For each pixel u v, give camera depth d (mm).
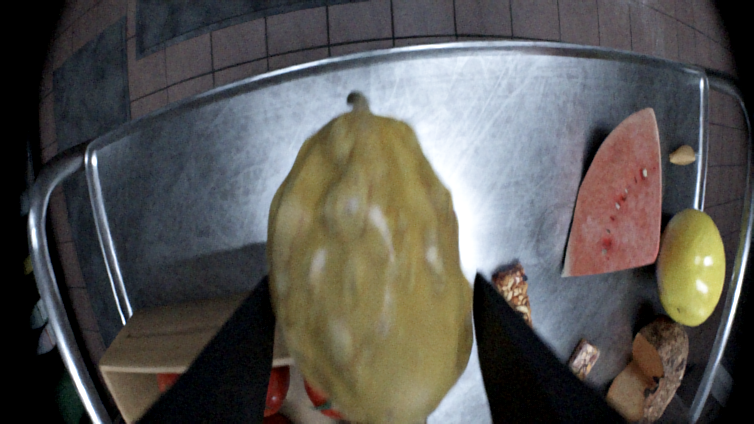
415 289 78
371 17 1007
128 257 277
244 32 978
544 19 1035
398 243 75
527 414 68
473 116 272
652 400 323
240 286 294
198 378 63
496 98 269
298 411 325
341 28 1009
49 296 169
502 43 246
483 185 287
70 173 215
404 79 261
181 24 933
